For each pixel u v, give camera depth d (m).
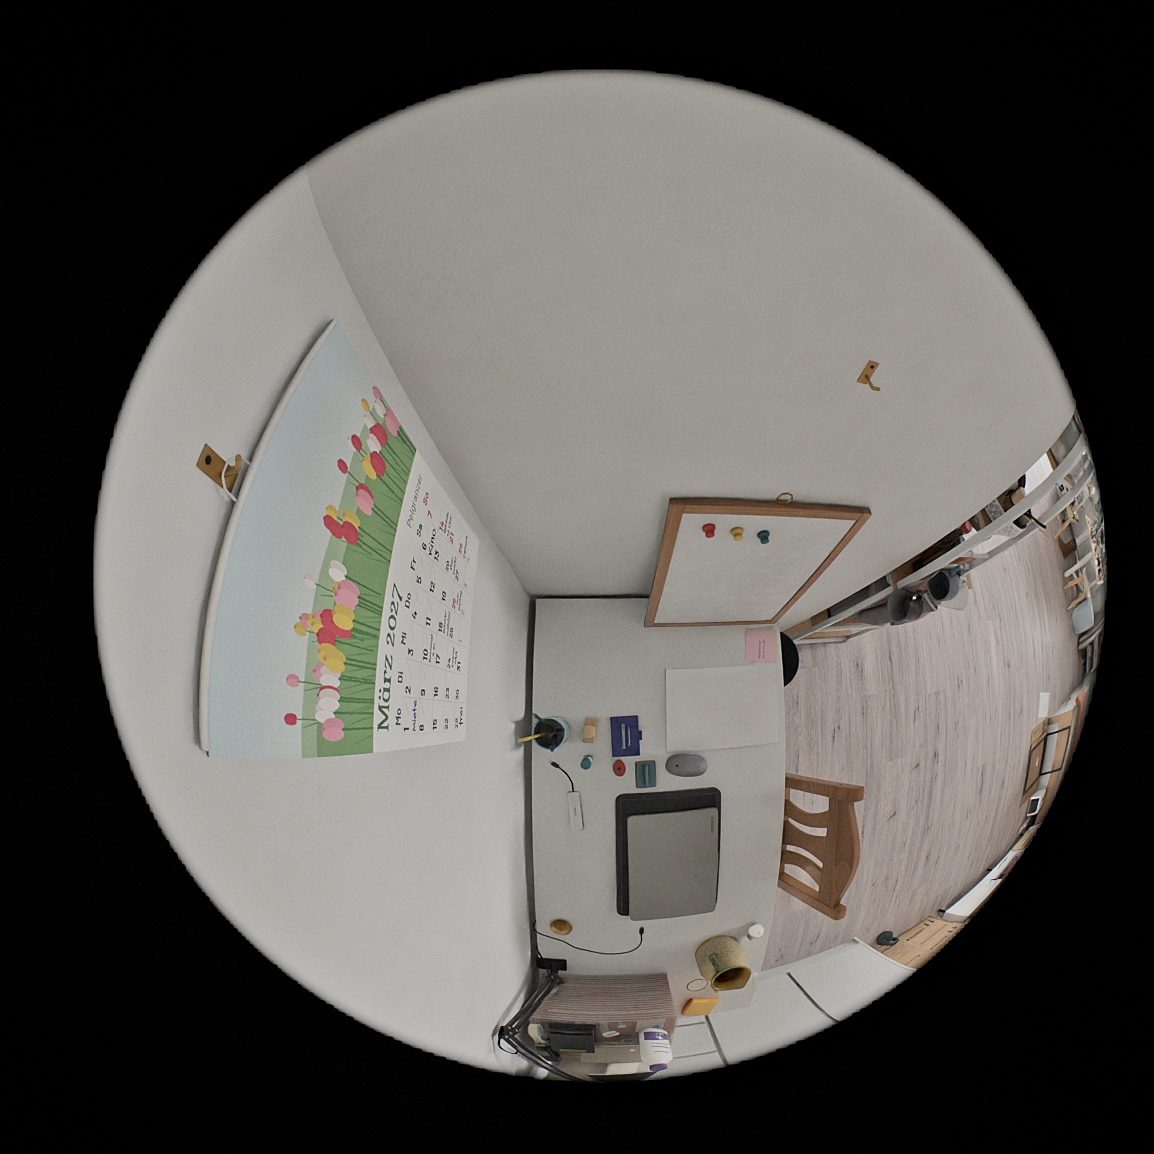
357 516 0.275
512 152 0.131
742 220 0.180
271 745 0.159
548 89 0.071
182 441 0.100
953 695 1.536
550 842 0.827
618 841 0.806
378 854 0.256
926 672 1.598
